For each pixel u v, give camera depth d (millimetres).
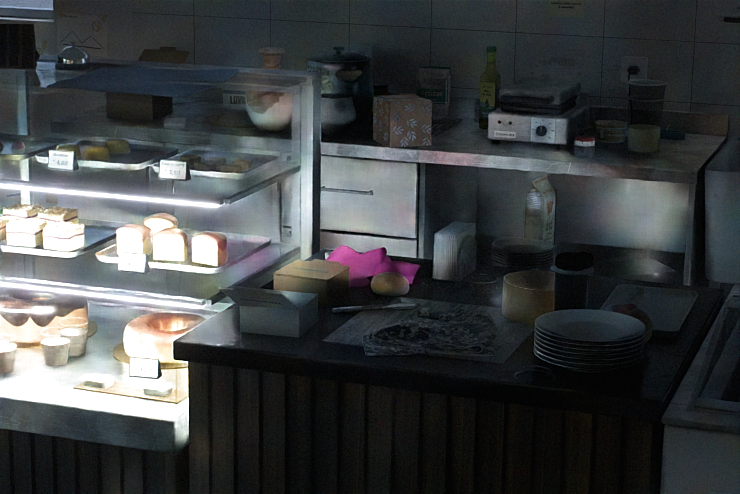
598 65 5417
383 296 3372
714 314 3345
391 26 5632
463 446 2942
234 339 3075
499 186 5604
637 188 5441
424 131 5054
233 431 3099
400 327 3078
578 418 2855
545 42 5460
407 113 5018
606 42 5390
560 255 3059
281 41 5785
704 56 5292
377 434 2996
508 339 3090
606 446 2849
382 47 5661
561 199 5539
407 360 2964
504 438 2918
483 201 5636
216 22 5854
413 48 5623
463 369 2918
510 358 2984
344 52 5433
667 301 3361
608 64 5405
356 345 3044
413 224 5079
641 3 5322
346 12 5677
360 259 3551
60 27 6074
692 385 2910
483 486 2947
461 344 3026
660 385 2845
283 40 5781
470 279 3522
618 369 2929
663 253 5426
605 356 2903
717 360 3054
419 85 5525
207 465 3136
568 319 3009
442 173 5224
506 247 5260
